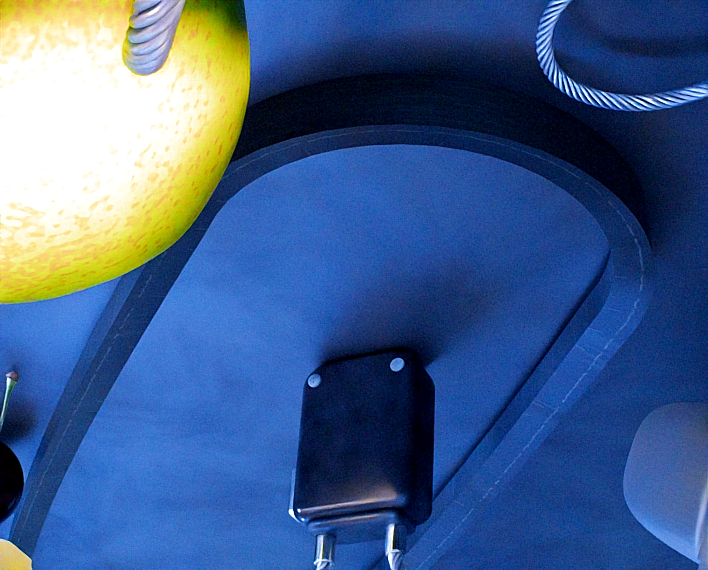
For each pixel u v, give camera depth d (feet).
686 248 0.861
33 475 1.135
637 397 1.027
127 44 0.247
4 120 0.462
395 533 0.904
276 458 1.147
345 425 0.953
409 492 0.904
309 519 0.930
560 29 0.704
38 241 0.513
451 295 0.922
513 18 0.699
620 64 0.723
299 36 0.720
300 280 0.917
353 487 0.921
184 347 1.000
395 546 0.898
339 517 0.917
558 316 0.937
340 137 0.733
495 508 1.210
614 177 0.765
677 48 0.709
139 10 0.233
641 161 0.791
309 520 0.930
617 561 1.305
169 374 1.035
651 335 0.952
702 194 0.813
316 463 0.947
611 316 0.871
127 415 1.097
